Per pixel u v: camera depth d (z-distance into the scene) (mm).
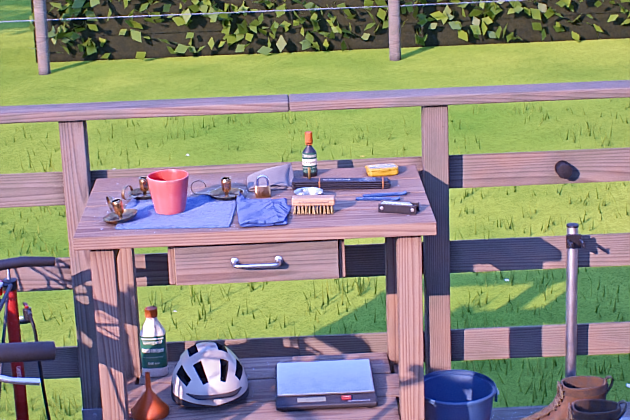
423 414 3802
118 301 3716
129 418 3957
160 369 4123
